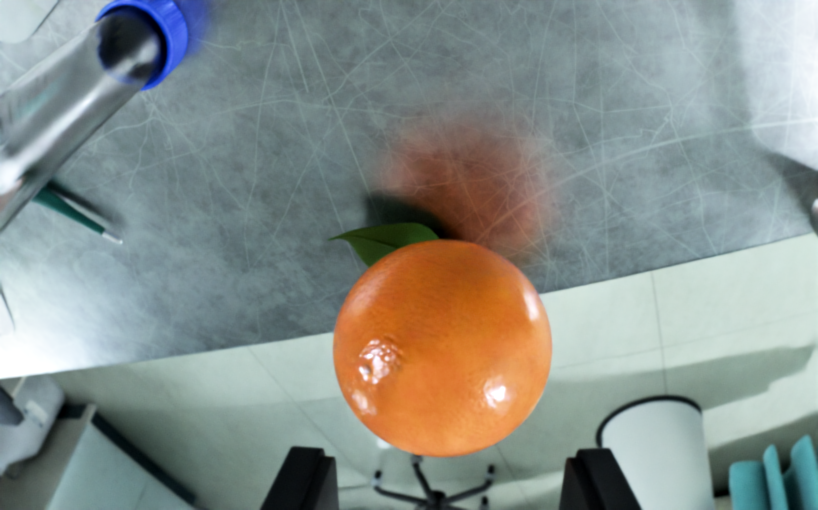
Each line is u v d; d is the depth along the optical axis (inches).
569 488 3.35
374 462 83.17
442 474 82.66
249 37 7.14
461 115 7.48
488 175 8.01
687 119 6.89
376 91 7.43
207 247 9.82
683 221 7.93
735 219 7.72
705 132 6.95
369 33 6.91
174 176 8.89
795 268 48.24
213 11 6.94
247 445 86.91
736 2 5.71
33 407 81.29
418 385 6.51
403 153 8.00
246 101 7.80
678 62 6.41
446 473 82.27
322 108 7.72
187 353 12.13
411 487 87.16
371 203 8.65
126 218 9.70
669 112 6.88
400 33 6.85
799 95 6.25
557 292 55.22
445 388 6.45
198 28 7.13
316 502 2.99
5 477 83.50
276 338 11.17
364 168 8.26
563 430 70.64
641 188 7.71
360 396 6.96
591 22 6.33
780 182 7.15
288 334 11.02
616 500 2.82
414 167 8.12
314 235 9.24
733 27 5.93
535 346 6.88
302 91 7.59
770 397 61.43
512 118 7.38
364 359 6.82
